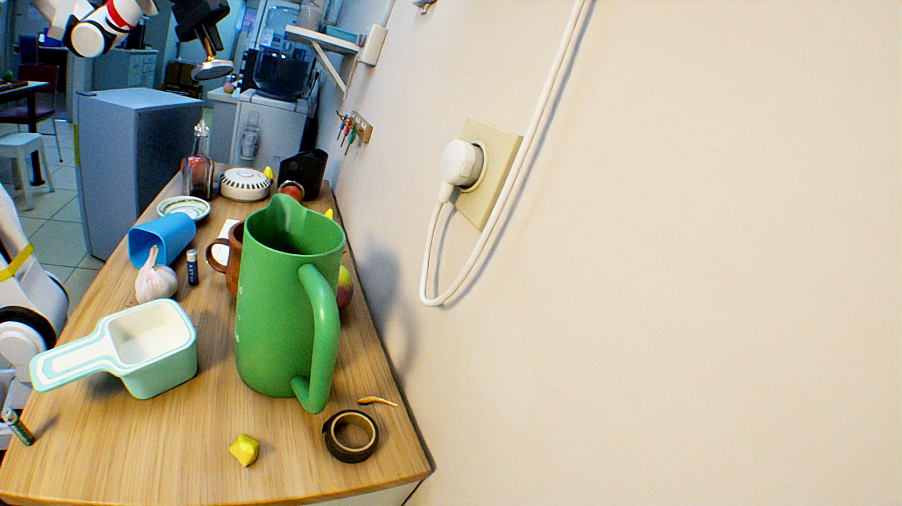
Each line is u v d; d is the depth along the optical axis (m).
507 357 0.227
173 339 0.256
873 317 0.058
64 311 0.413
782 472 0.075
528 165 0.227
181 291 0.335
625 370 0.149
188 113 1.218
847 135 0.067
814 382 0.074
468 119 0.282
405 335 0.377
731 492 0.090
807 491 0.064
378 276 0.473
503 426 0.221
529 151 0.227
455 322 0.290
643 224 0.150
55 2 0.262
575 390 0.174
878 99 0.054
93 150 0.918
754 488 0.082
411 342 0.362
